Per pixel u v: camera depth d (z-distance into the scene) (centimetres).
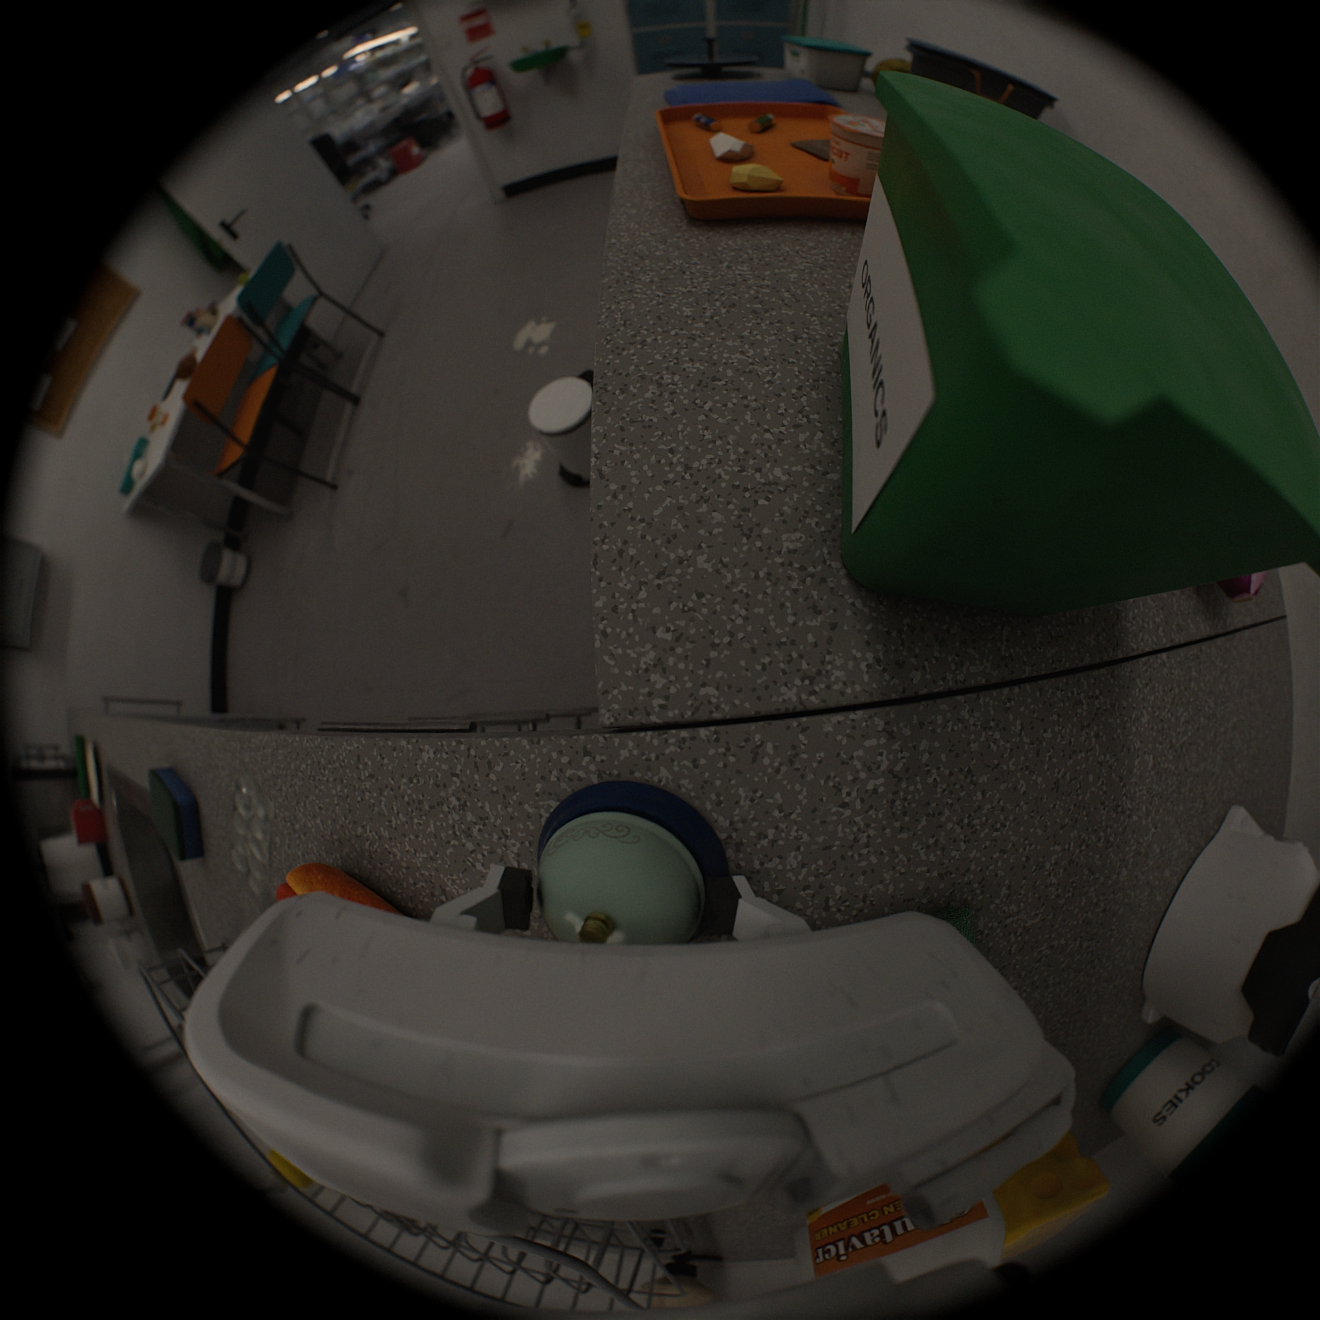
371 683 111.8
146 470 50.5
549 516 115.3
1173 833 14.7
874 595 17.4
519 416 120.7
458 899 10.0
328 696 112.1
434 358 127.9
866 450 13.0
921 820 16.1
